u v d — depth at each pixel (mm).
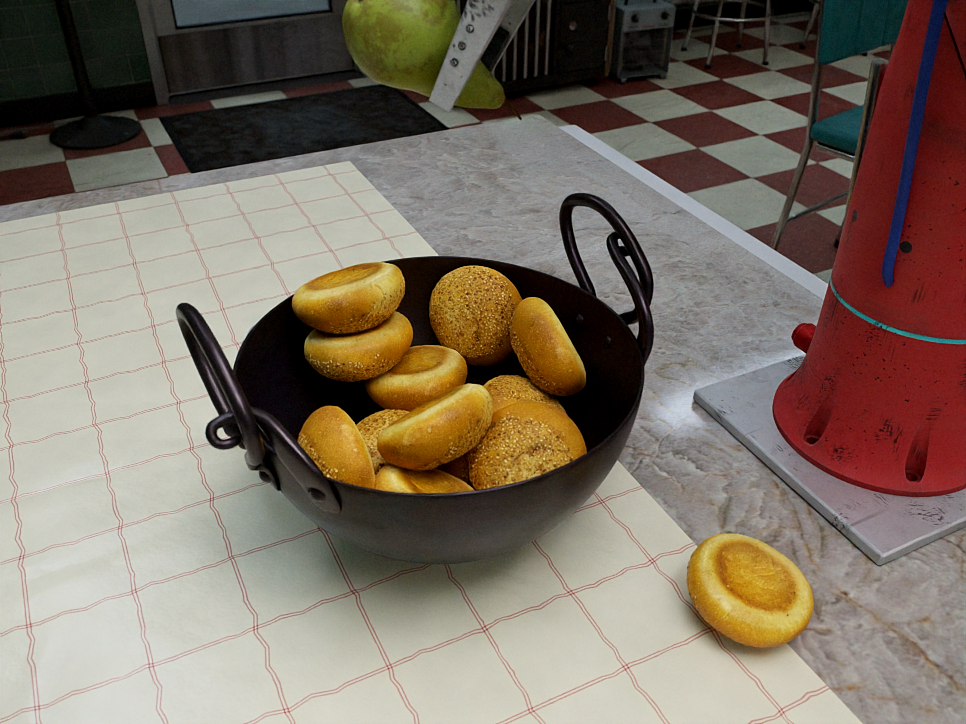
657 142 3385
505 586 571
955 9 467
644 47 4024
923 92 489
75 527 611
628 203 1042
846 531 606
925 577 581
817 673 521
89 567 582
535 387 603
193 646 532
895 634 544
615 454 509
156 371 760
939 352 578
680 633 542
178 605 557
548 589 570
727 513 628
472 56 417
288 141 3348
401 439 512
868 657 530
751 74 4074
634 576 579
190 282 884
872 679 518
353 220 998
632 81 3979
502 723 492
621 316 598
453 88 429
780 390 712
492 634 541
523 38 3636
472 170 1117
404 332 601
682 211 1026
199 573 578
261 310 842
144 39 3524
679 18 4647
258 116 3563
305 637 538
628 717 496
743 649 533
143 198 1041
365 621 548
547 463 537
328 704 501
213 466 662
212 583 571
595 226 993
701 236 975
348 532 492
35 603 557
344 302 563
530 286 651
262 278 891
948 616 556
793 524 619
